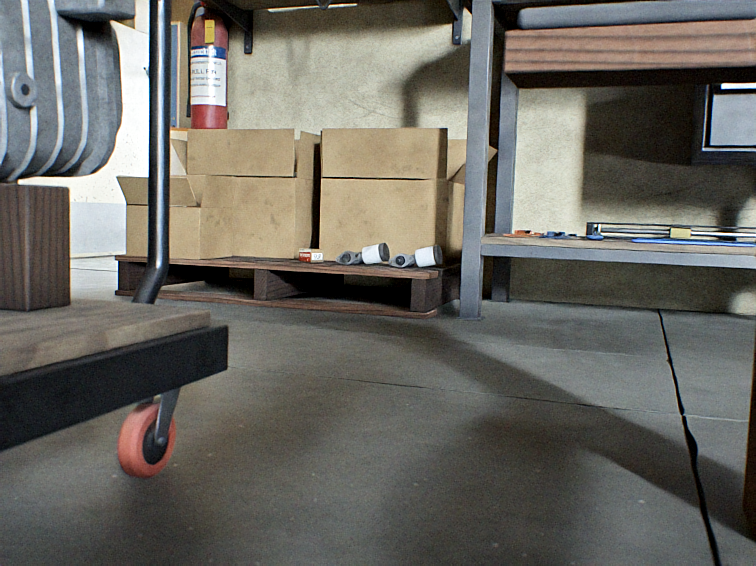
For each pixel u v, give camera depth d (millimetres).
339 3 2606
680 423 1039
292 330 1738
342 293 2560
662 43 647
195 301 2217
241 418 995
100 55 845
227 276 2841
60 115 792
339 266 2110
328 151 2313
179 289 2525
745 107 1764
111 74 856
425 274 1986
